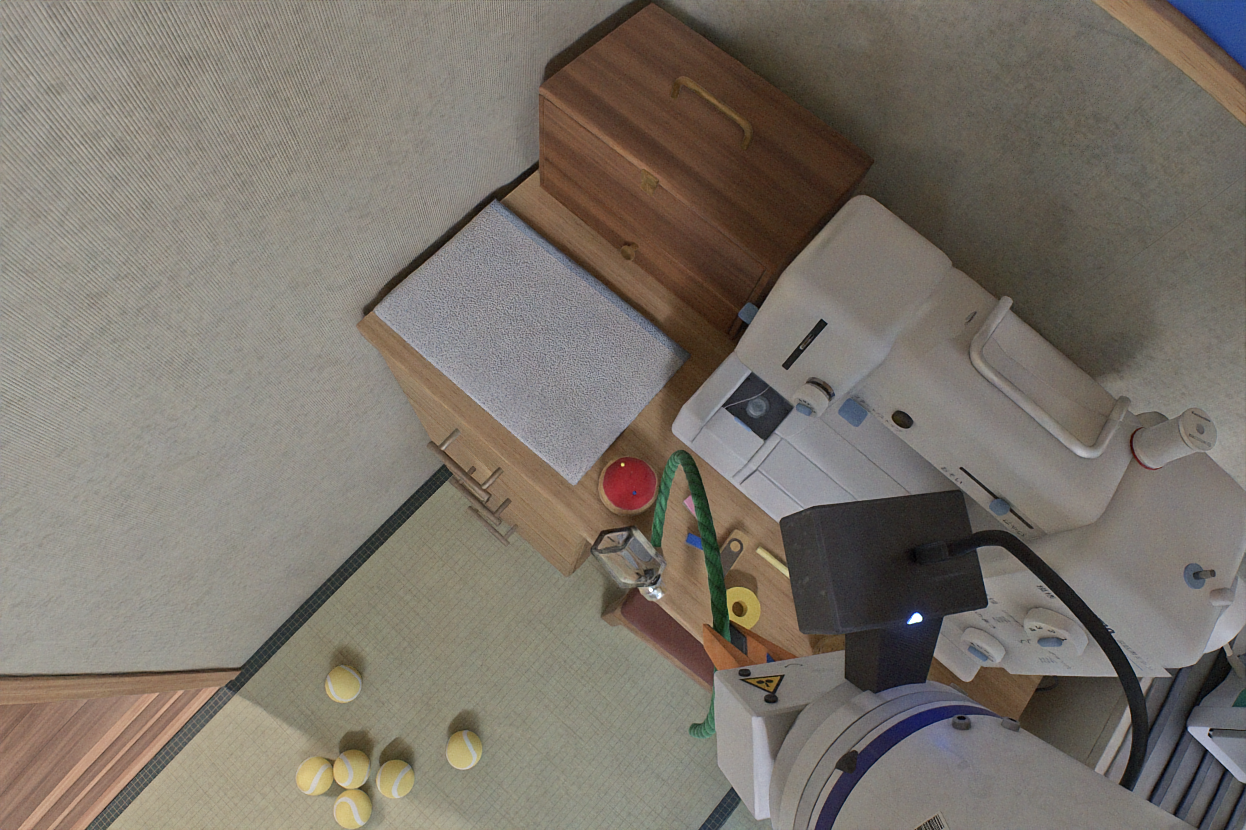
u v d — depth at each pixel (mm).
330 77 501
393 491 1275
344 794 1149
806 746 247
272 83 462
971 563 249
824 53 670
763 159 656
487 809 1206
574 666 1300
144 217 450
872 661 247
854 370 482
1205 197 501
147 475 646
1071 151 563
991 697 666
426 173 687
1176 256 557
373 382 910
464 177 747
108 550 669
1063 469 435
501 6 596
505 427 714
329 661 1263
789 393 566
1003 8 515
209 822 1149
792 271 468
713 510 705
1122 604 416
